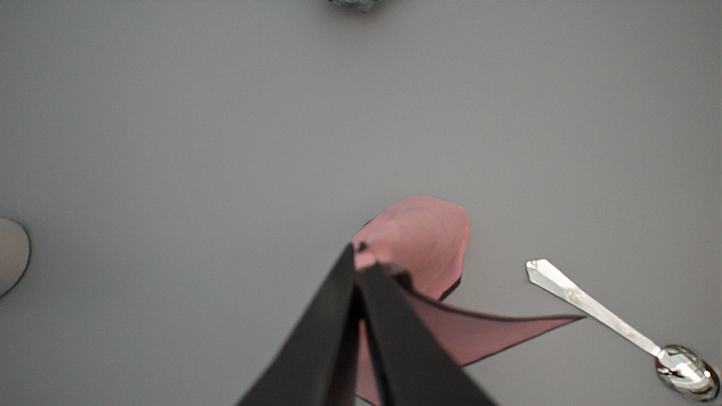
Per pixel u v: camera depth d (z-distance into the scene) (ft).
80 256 1.284
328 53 1.378
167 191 1.309
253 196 1.272
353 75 1.345
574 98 1.239
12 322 1.251
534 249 1.136
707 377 0.982
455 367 0.227
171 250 1.255
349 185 1.246
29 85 1.484
